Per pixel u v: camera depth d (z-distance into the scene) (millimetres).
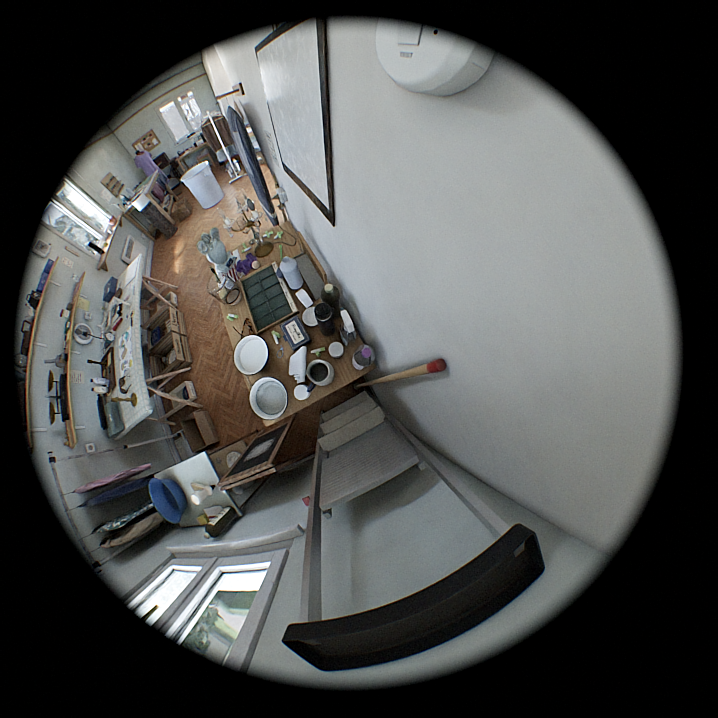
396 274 327
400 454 490
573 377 93
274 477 1264
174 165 1726
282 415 822
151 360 1368
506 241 111
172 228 1901
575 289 71
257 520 638
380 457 524
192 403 1381
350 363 875
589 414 78
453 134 79
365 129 144
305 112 179
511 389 183
